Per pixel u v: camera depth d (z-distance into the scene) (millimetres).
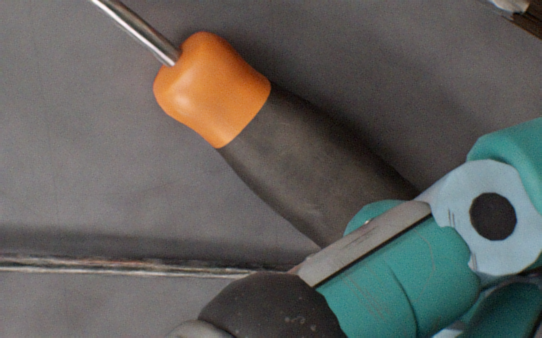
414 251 224
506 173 234
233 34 412
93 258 415
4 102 398
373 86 431
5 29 392
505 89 445
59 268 411
